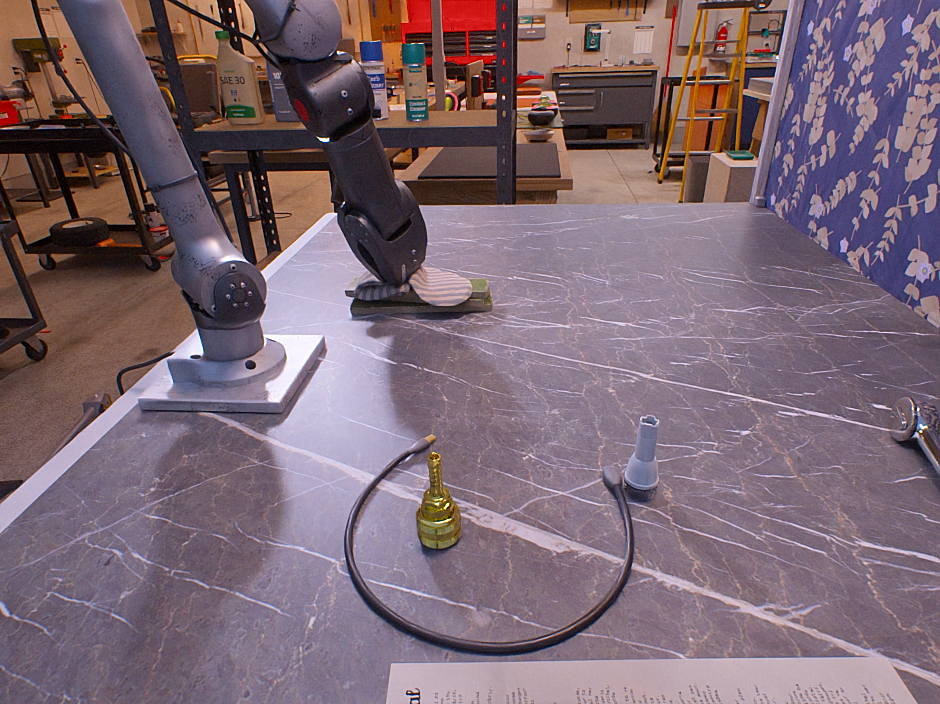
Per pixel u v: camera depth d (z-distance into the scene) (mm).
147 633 382
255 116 1673
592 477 503
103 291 3438
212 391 621
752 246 1026
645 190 5229
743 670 347
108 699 344
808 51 1072
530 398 617
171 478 520
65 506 492
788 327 744
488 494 489
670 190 5199
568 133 7124
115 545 451
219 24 564
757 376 641
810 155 1059
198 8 7224
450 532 432
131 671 359
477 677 348
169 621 390
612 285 887
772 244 1032
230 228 4553
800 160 1097
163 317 3076
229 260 573
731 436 548
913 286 777
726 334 732
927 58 756
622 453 531
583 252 1026
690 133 4588
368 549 440
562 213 1256
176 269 623
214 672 357
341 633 378
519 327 768
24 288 2552
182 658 366
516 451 538
